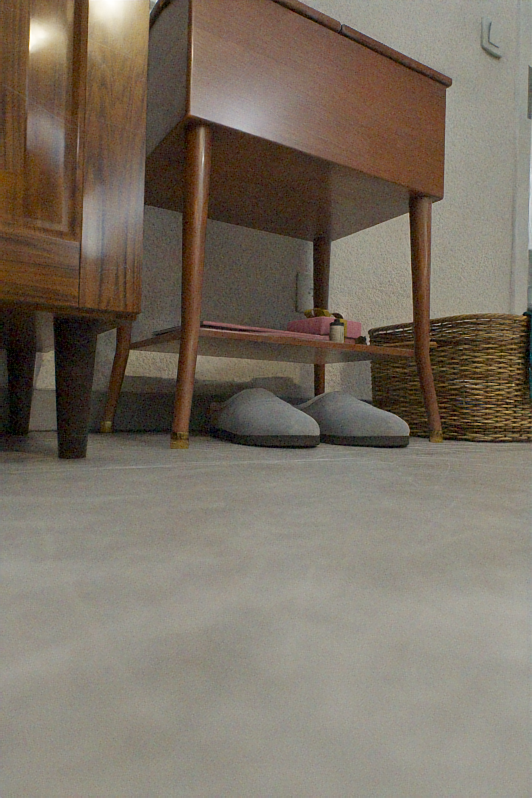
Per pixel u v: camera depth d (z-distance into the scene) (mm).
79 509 275
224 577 174
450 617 146
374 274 1291
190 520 257
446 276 1425
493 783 82
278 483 384
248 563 190
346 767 84
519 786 81
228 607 149
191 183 666
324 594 161
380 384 1105
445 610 151
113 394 902
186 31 655
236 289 1094
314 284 1118
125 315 498
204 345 799
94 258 463
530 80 1590
